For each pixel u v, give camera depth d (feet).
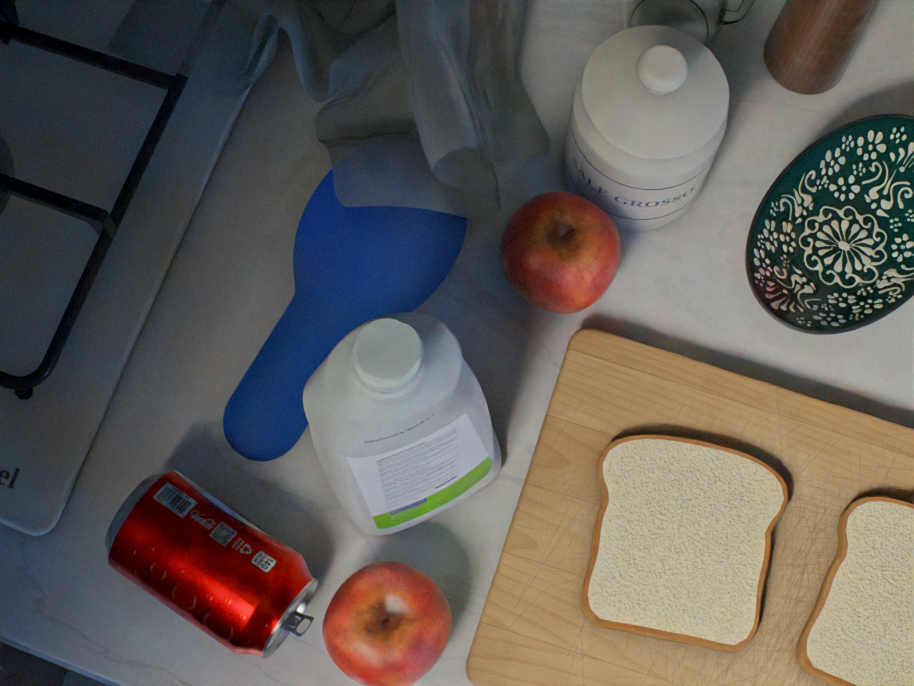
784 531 2.832
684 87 2.754
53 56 3.168
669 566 2.767
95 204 3.066
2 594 2.849
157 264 3.028
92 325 2.987
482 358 3.003
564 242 2.855
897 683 2.704
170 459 2.934
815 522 2.837
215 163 3.107
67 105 3.133
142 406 2.966
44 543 2.880
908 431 2.893
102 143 3.107
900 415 2.977
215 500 2.758
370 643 2.608
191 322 3.019
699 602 2.747
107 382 2.952
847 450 2.881
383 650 2.606
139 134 3.114
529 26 3.229
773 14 3.248
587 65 2.800
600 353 2.934
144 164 3.027
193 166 3.093
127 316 2.994
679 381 2.919
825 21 2.908
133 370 2.988
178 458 2.935
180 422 2.957
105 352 2.971
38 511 2.873
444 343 2.260
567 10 3.242
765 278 2.946
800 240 3.054
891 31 3.240
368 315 2.998
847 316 2.931
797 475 2.865
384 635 2.620
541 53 3.209
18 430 2.920
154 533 2.673
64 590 2.853
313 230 3.021
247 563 2.663
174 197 3.072
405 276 3.038
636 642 2.767
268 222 3.085
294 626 2.724
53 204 2.906
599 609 2.742
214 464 2.932
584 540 2.823
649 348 2.938
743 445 2.882
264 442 2.930
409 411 2.219
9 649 5.743
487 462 2.788
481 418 2.512
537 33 3.224
